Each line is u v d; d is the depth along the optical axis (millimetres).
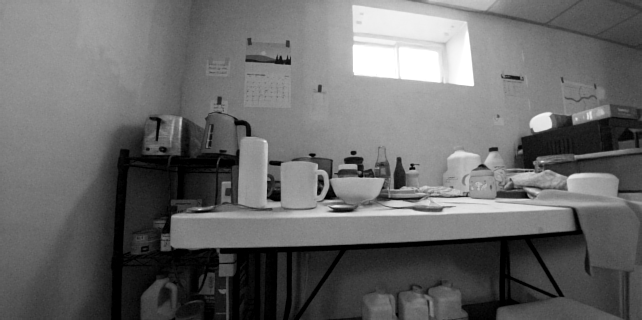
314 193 336
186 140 702
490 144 1154
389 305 777
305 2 1084
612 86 1347
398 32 1322
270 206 369
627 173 444
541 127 948
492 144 1155
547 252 875
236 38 1018
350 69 1081
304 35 1066
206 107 969
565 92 1271
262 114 1001
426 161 1091
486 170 569
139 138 708
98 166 555
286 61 1039
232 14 1026
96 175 549
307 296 952
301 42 1060
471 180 600
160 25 790
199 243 230
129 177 666
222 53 1002
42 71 411
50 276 428
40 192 414
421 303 779
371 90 1086
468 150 1131
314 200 336
